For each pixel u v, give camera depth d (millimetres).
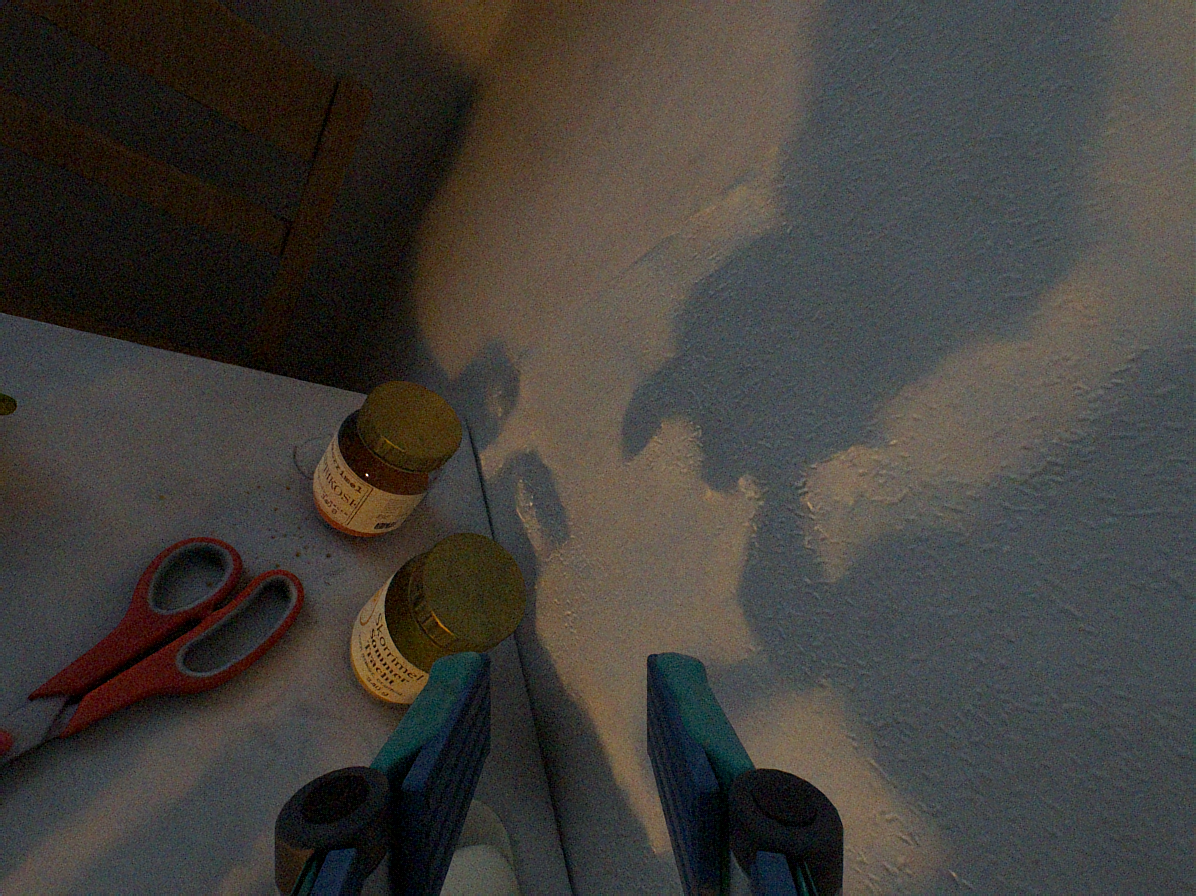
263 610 259
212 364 328
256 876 200
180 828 195
